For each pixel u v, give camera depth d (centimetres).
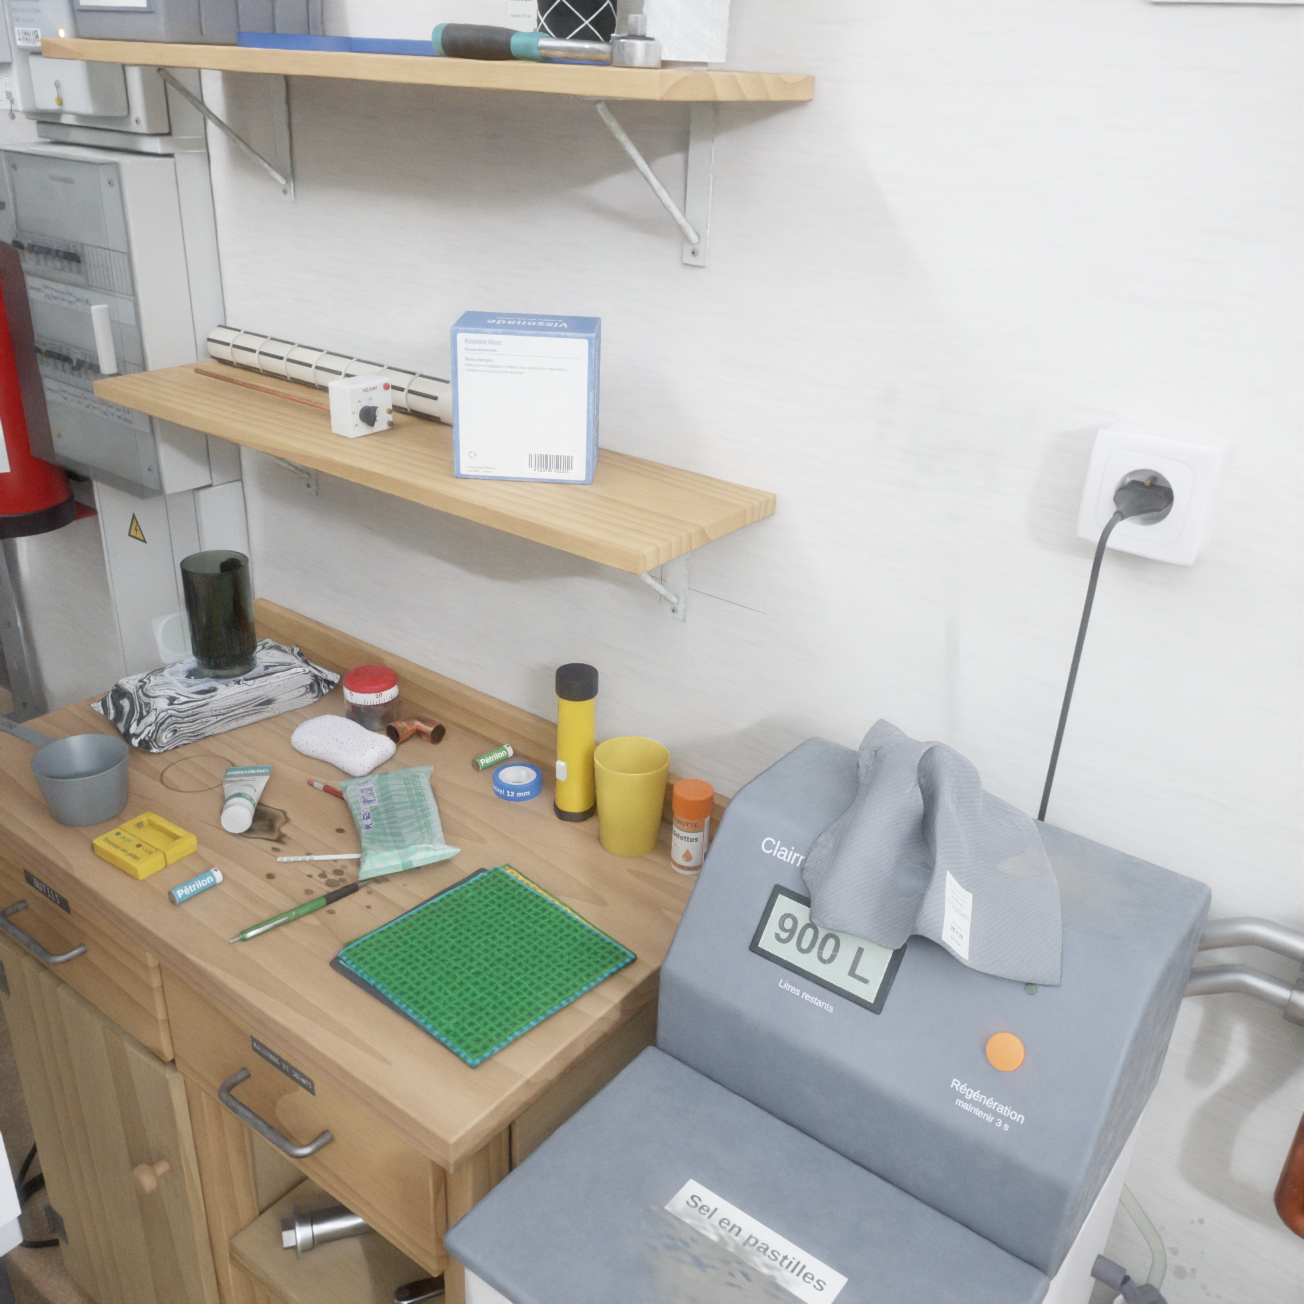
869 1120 83.7
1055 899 82.3
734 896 90.6
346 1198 104.8
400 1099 91.9
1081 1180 75.4
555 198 111.7
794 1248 78.5
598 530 97.1
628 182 106.3
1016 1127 77.6
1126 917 81.2
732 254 102.4
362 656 149.1
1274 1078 96.9
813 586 108.3
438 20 113.2
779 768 96.5
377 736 134.6
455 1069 94.8
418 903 113.0
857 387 99.4
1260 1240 102.3
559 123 108.7
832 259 97.1
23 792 126.7
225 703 137.6
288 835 121.8
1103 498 86.0
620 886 116.6
